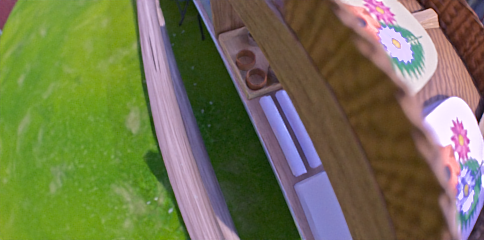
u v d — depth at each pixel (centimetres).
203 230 38.2
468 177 9.4
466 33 13.6
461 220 8.1
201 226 38.5
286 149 43.1
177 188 41.8
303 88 20.3
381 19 16.1
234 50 55.7
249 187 114.0
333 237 35.4
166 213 108.8
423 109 13.3
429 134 6.3
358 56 10.0
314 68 16.5
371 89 10.0
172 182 42.4
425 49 14.6
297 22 16.1
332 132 17.5
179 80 100.4
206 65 145.6
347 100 13.3
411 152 7.8
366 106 10.7
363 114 11.8
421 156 6.9
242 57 54.7
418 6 19.2
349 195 17.3
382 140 10.3
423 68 13.7
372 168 13.0
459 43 15.5
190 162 45.6
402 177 8.8
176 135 46.4
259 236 103.2
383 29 15.5
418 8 19.0
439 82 14.5
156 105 49.3
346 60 11.0
